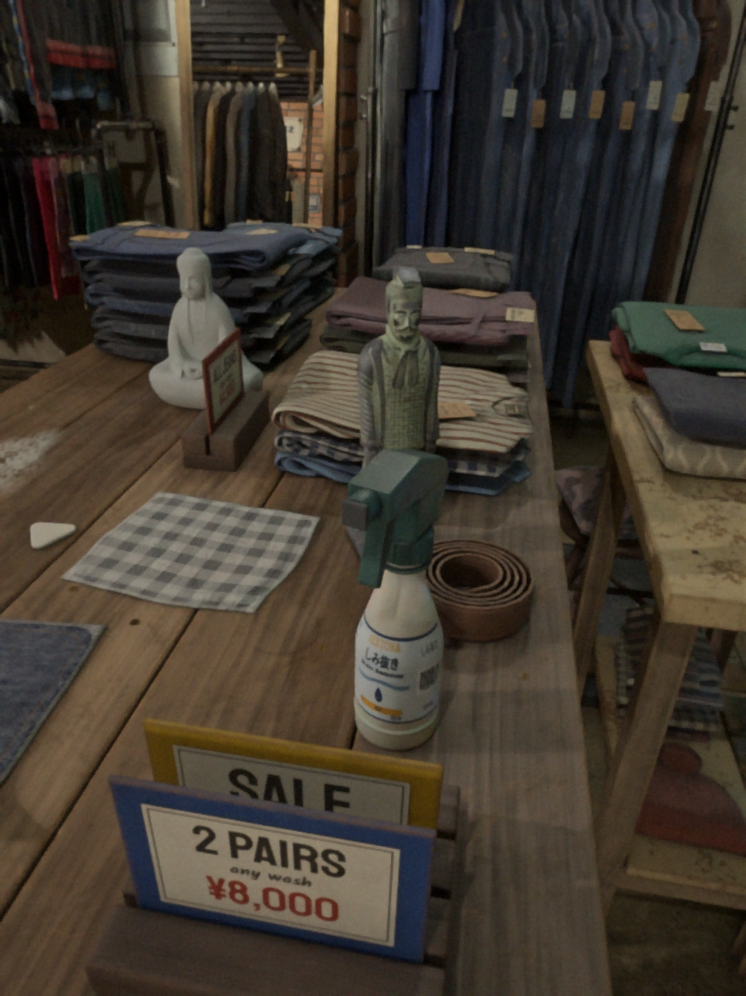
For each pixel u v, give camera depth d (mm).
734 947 1020
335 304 1037
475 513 707
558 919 353
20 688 480
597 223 2017
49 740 444
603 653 1287
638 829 956
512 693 489
